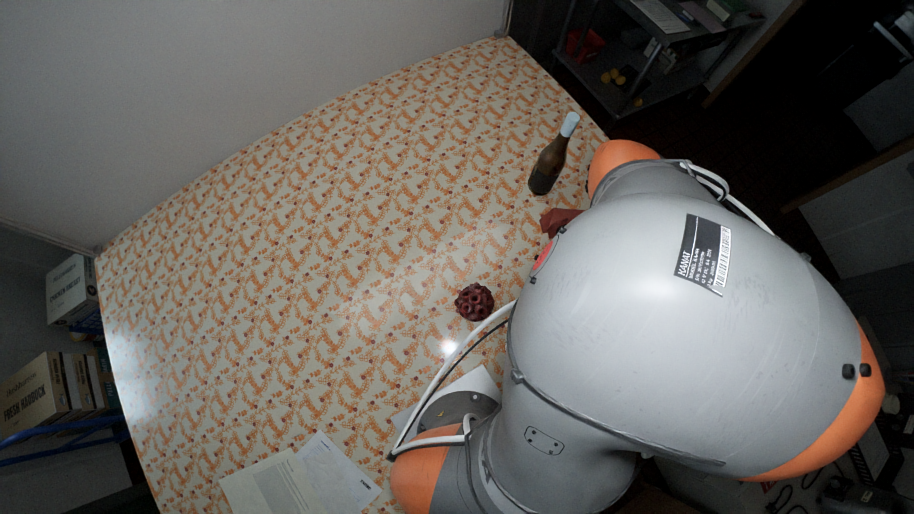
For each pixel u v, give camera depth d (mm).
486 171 998
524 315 159
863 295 1317
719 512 928
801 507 735
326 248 907
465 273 899
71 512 796
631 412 118
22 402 733
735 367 93
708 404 99
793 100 2443
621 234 126
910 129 1965
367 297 870
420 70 1127
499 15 1117
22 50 360
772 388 89
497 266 908
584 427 140
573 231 150
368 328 845
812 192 1673
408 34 1002
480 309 826
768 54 2668
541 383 148
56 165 571
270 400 770
